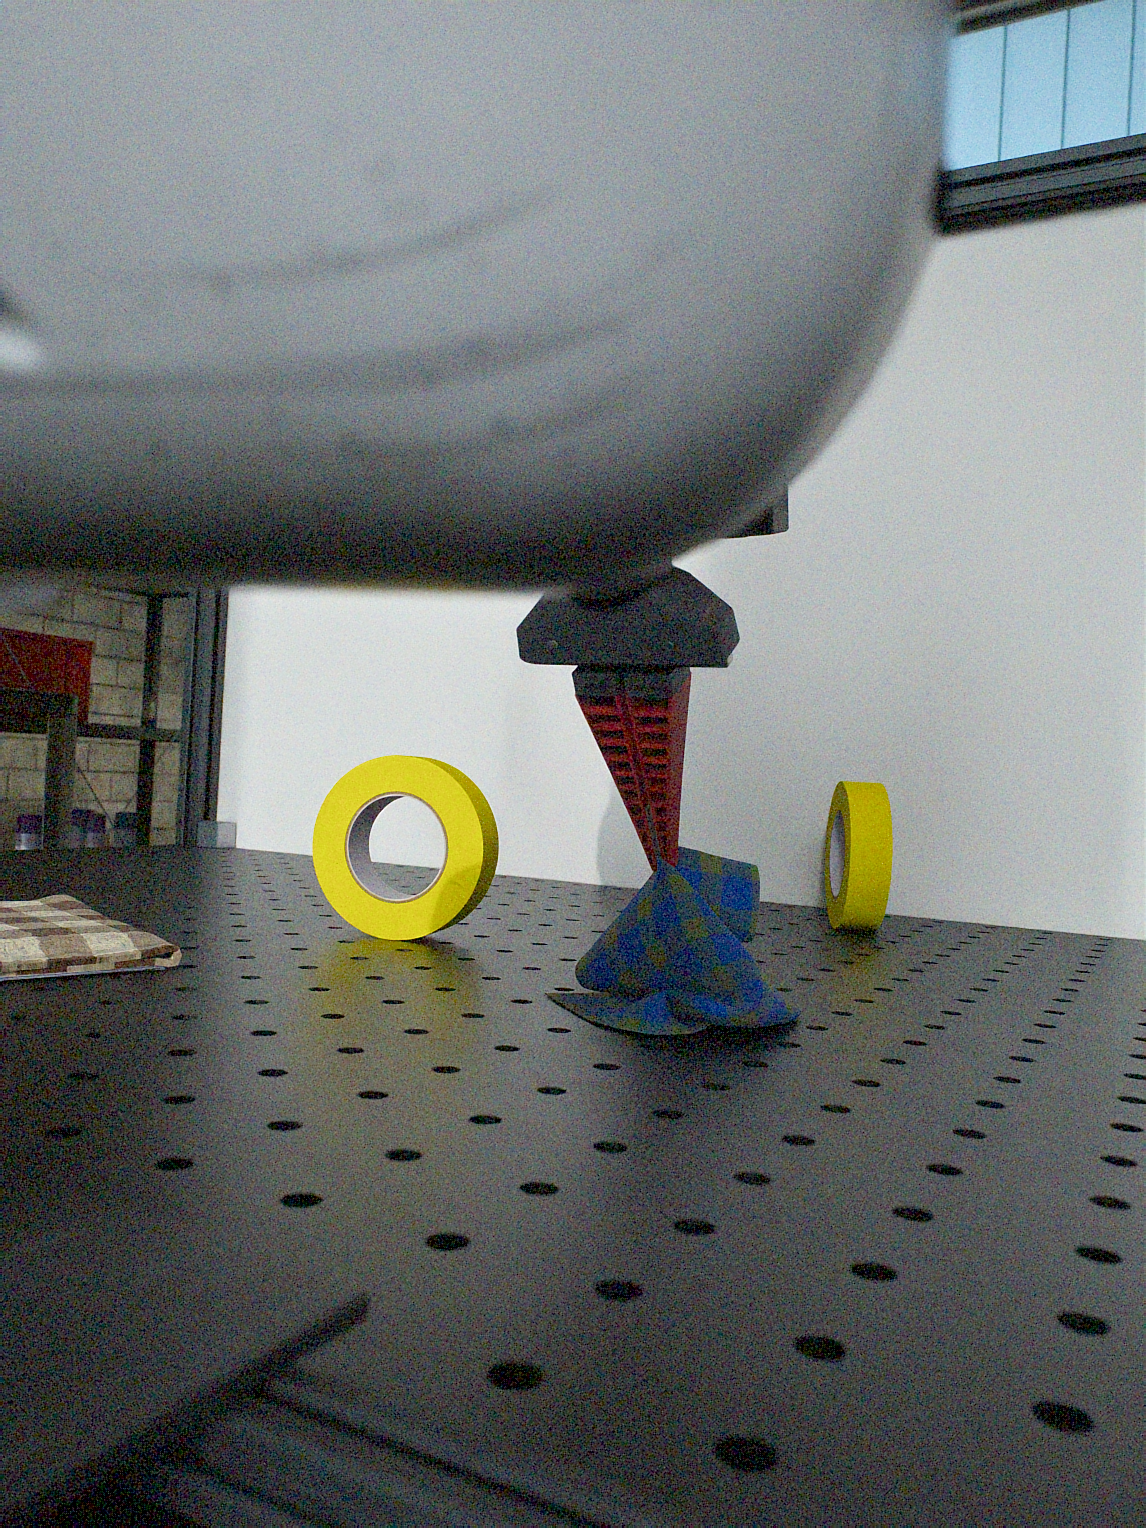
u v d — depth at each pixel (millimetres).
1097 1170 407
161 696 5325
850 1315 284
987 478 1191
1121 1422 242
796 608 1282
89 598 4960
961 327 1207
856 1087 503
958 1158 412
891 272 119
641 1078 499
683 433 115
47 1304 213
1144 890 1111
